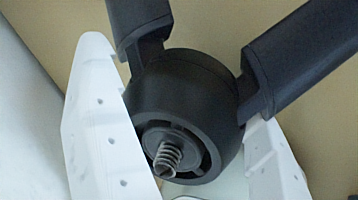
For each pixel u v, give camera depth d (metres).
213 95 0.153
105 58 0.155
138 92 0.156
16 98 0.313
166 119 0.152
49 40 0.305
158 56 0.160
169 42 0.279
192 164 0.162
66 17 0.289
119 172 0.137
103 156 0.137
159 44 0.166
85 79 0.148
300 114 0.283
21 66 0.318
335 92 0.266
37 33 0.305
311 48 0.161
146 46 0.163
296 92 0.166
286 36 0.158
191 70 0.154
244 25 0.257
